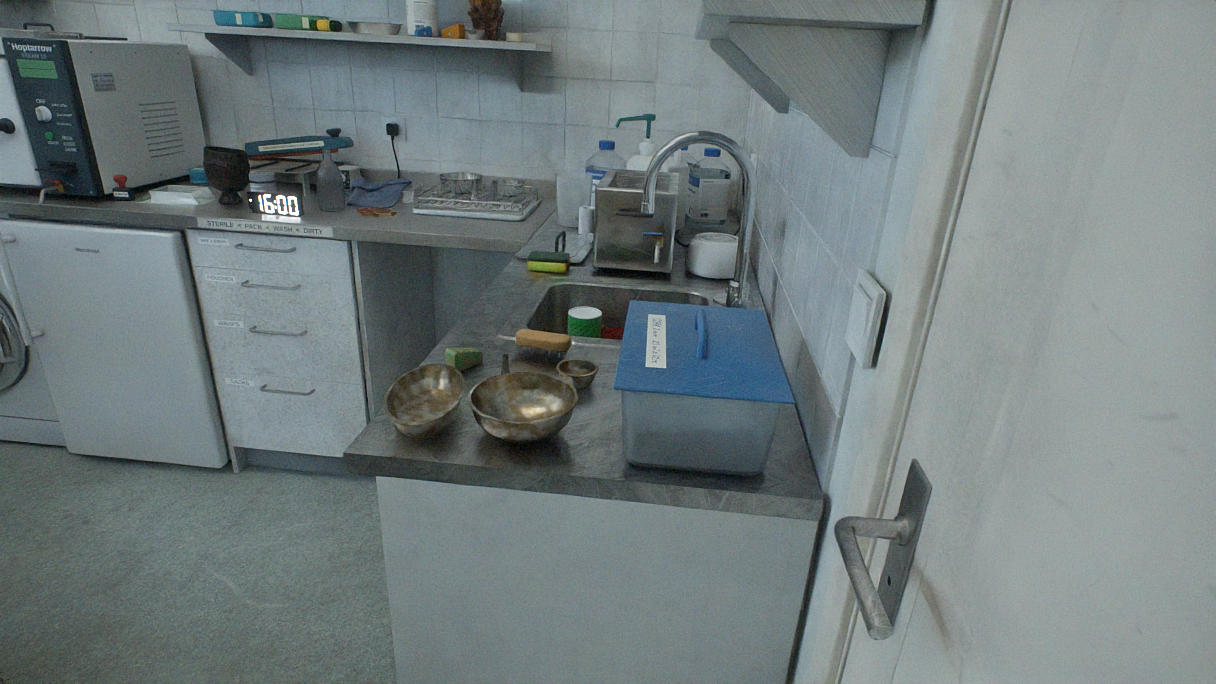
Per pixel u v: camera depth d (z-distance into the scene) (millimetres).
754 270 1702
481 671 983
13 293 2008
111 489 2198
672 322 1002
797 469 874
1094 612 338
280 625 1726
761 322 1021
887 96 710
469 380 1059
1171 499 294
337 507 2172
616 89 2266
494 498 861
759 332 983
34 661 1592
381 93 2348
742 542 849
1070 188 403
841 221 860
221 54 2350
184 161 2338
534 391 973
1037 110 425
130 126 2096
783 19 632
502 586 917
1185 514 286
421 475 858
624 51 2219
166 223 1939
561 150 2362
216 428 2220
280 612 1765
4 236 2002
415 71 2308
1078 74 389
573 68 2255
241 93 2396
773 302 1353
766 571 863
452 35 2139
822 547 846
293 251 1958
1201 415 282
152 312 2052
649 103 2273
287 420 2189
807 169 1118
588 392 1042
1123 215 341
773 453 907
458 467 848
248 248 1928
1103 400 344
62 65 1855
